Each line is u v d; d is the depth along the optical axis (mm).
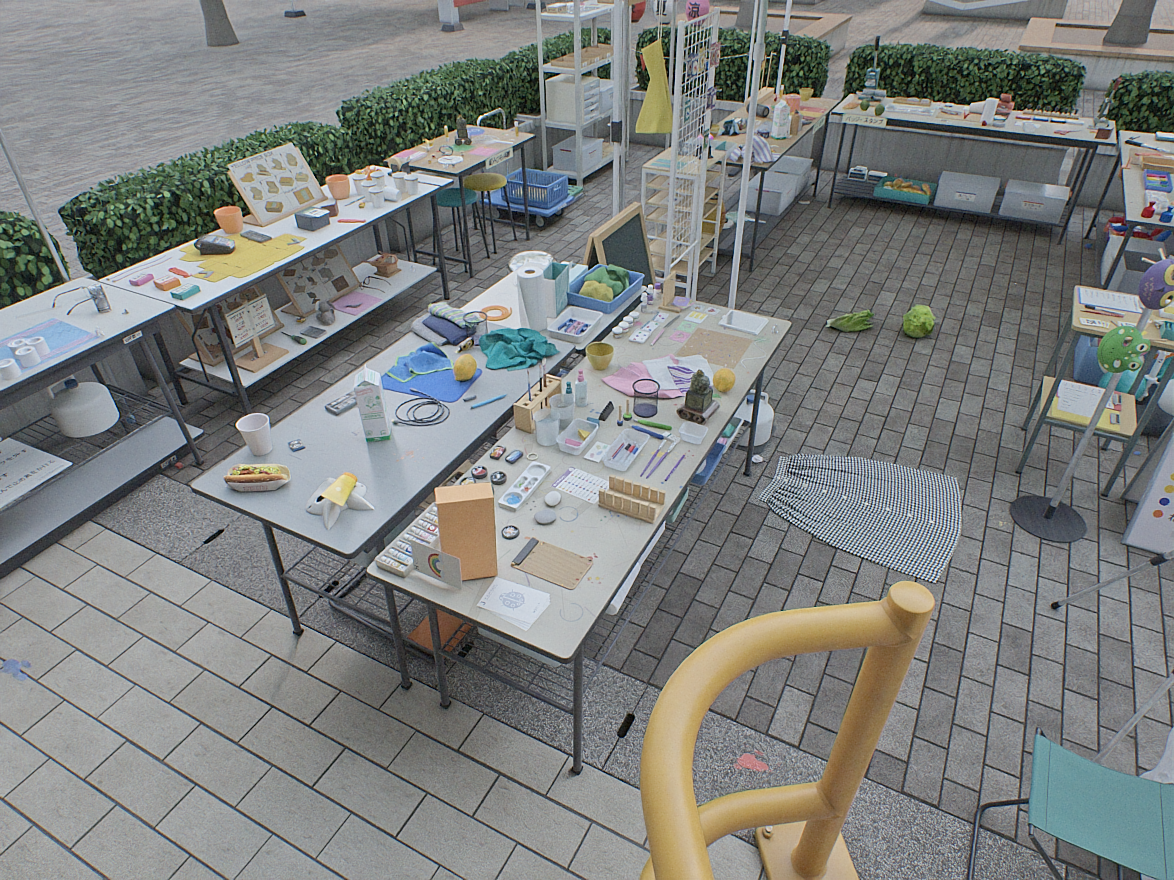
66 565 2920
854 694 1547
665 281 2979
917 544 2967
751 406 3435
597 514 2090
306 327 3941
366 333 4360
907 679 2484
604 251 3332
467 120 5614
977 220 5668
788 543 2985
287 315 4079
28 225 3262
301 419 2391
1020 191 5305
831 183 6348
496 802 2167
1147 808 1754
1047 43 9006
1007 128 5094
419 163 4586
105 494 3130
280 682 2493
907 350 4162
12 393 2601
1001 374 3959
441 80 5436
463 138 4854
